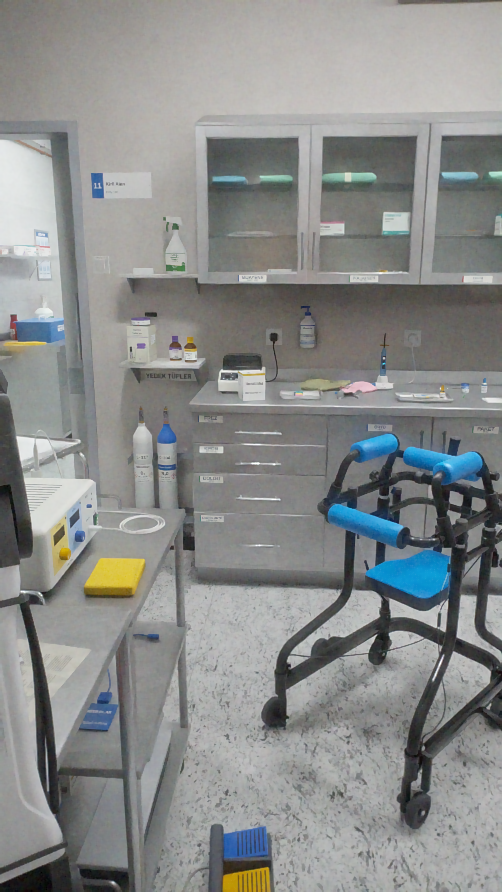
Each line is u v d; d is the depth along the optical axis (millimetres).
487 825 1743
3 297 5227
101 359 3384
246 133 2747
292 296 3229
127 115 3066
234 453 2856
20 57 3034
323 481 2860
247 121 2749
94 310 3319
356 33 2907
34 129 3105
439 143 2703
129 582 1265
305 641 2605
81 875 1390
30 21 2991
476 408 2693
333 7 2887
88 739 1352
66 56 3019
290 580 3088
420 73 2930
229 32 2943
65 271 3444
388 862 1633
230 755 1991
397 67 2931
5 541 446
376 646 2411
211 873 1547
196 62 2985
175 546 1717
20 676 439
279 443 2829
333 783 1884
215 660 2476
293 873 1602
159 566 1404
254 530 2945
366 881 1582
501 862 1634
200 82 3006
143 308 3298
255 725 2123
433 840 1696
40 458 1940
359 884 1574
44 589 1234
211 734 2081
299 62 2954
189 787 1868
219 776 1909
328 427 2794
